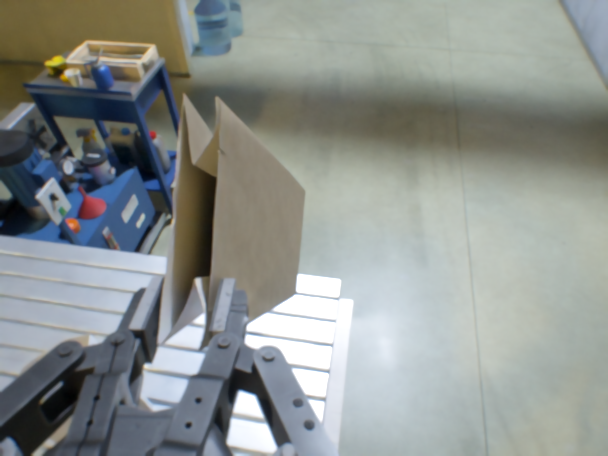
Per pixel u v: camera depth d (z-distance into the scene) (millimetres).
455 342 1780
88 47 1897
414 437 1541
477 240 2136
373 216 2260
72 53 1828
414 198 2341
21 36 3236
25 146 1500
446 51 3429
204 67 3344
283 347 823
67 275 946
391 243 2136
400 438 1540
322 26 3778
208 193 279
